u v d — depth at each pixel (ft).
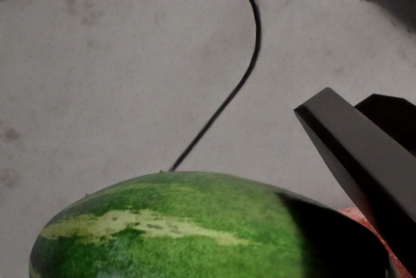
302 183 0.590
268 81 0.559
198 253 0.175
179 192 0.207
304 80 0.559
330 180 0.589
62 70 0.554
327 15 0.541
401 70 0.556
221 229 0.180
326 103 0.193
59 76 0.556
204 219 0.186
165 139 0.575
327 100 0.194
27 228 0.603
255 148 0.579
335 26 0.544
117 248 0.195
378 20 0.542
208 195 0.199
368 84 0.560
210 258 0.173
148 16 0.540
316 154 0.581
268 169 0.585
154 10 0.538
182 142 0.576
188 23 0.542
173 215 0.193
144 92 0.561
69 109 0.566
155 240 0.187
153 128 0.572
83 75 0.556
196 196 0.200
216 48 0.549
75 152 0.579
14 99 0.562
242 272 0.167
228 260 0.170
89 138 0.574
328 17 0.541
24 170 0.584
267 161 0.583
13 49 0.548
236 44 0.548
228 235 0.177
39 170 0.584
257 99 0.564
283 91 0.562
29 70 0.554
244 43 0.548
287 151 0.580
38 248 0.255
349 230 0.178
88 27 0.542
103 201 0.230
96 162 0.582
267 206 0.188
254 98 0.564
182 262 0.176
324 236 0.173
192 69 0.555
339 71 0.556
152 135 0.574
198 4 0.537
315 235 0.173
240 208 0.188
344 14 0.540
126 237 0.196
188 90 0.561
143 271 0.182
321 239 0.172
